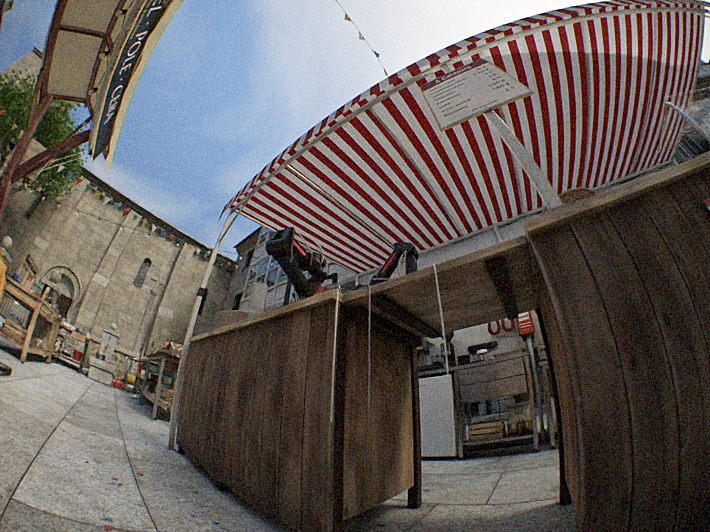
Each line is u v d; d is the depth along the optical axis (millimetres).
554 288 447
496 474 1086
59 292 3495
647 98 976
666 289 272
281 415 739
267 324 1013
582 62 973
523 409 1671
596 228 425
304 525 479
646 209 345
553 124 1539
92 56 750
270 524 560
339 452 604
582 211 444
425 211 2658
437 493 951
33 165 672
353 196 2379
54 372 1494
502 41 979
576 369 352
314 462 581
